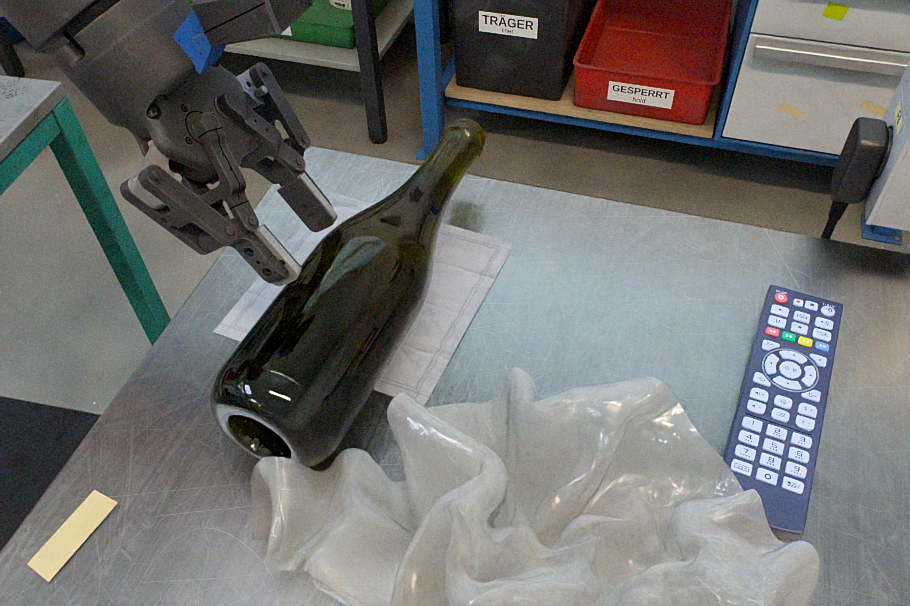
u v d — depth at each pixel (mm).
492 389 511
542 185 1967
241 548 442
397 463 476
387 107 2219
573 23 1833
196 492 467
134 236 1883
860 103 1593
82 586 430
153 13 393
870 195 575
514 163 2030
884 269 573
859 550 431
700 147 2053
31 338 1674
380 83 1991
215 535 448
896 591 415
